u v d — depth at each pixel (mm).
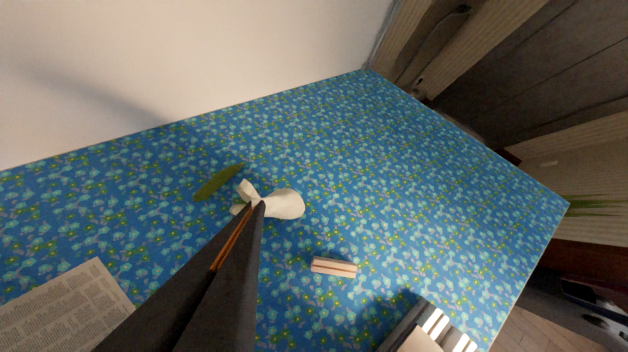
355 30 468
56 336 235
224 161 392
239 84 424
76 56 239
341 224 367
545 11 855
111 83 287
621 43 802
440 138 540
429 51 1022
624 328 556
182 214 329
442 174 474
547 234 436
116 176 342
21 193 305
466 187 466
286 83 509
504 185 490
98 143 367
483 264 374
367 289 318
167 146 388
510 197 473
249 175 386
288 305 290
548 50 963
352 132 494
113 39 244
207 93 400
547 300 682
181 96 373
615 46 818
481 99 1355
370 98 579
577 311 608
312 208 373
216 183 334
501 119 1354
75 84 265
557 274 629
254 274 52
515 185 497
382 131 515
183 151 388
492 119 1398
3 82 226
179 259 296
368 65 629
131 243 296
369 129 510
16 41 203
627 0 729
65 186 320
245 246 57
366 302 309
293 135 457
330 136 475
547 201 487
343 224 367
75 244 284
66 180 325
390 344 275
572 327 673
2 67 215
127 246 293
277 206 133
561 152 1198
